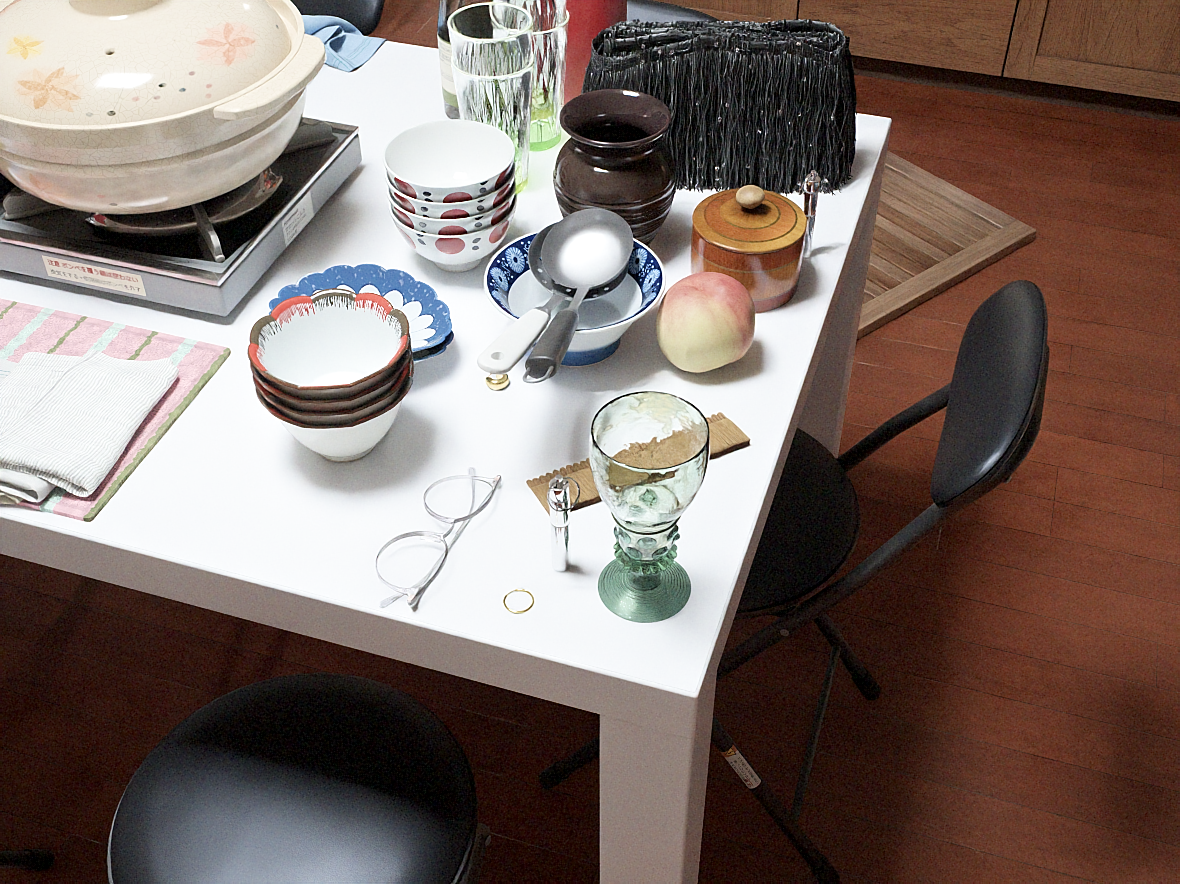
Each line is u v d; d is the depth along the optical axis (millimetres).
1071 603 1870
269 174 1269
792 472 1414
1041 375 1160
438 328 1133
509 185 1187
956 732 1714
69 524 1011
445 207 1159
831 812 1630
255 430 1088
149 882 1078
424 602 954
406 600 956
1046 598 1877
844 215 1314
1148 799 1641
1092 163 2718
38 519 1015
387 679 1778
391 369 1000
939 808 1633
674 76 1284
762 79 1277
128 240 1204
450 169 1241
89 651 1814
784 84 1277
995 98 2915
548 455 1065
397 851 1093
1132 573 1910
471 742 1705
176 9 1144
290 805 1120
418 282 1156
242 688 1228
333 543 996
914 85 2958
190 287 1168
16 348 1159
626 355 1157
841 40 1286
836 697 1754
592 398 1115
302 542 997
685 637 930
